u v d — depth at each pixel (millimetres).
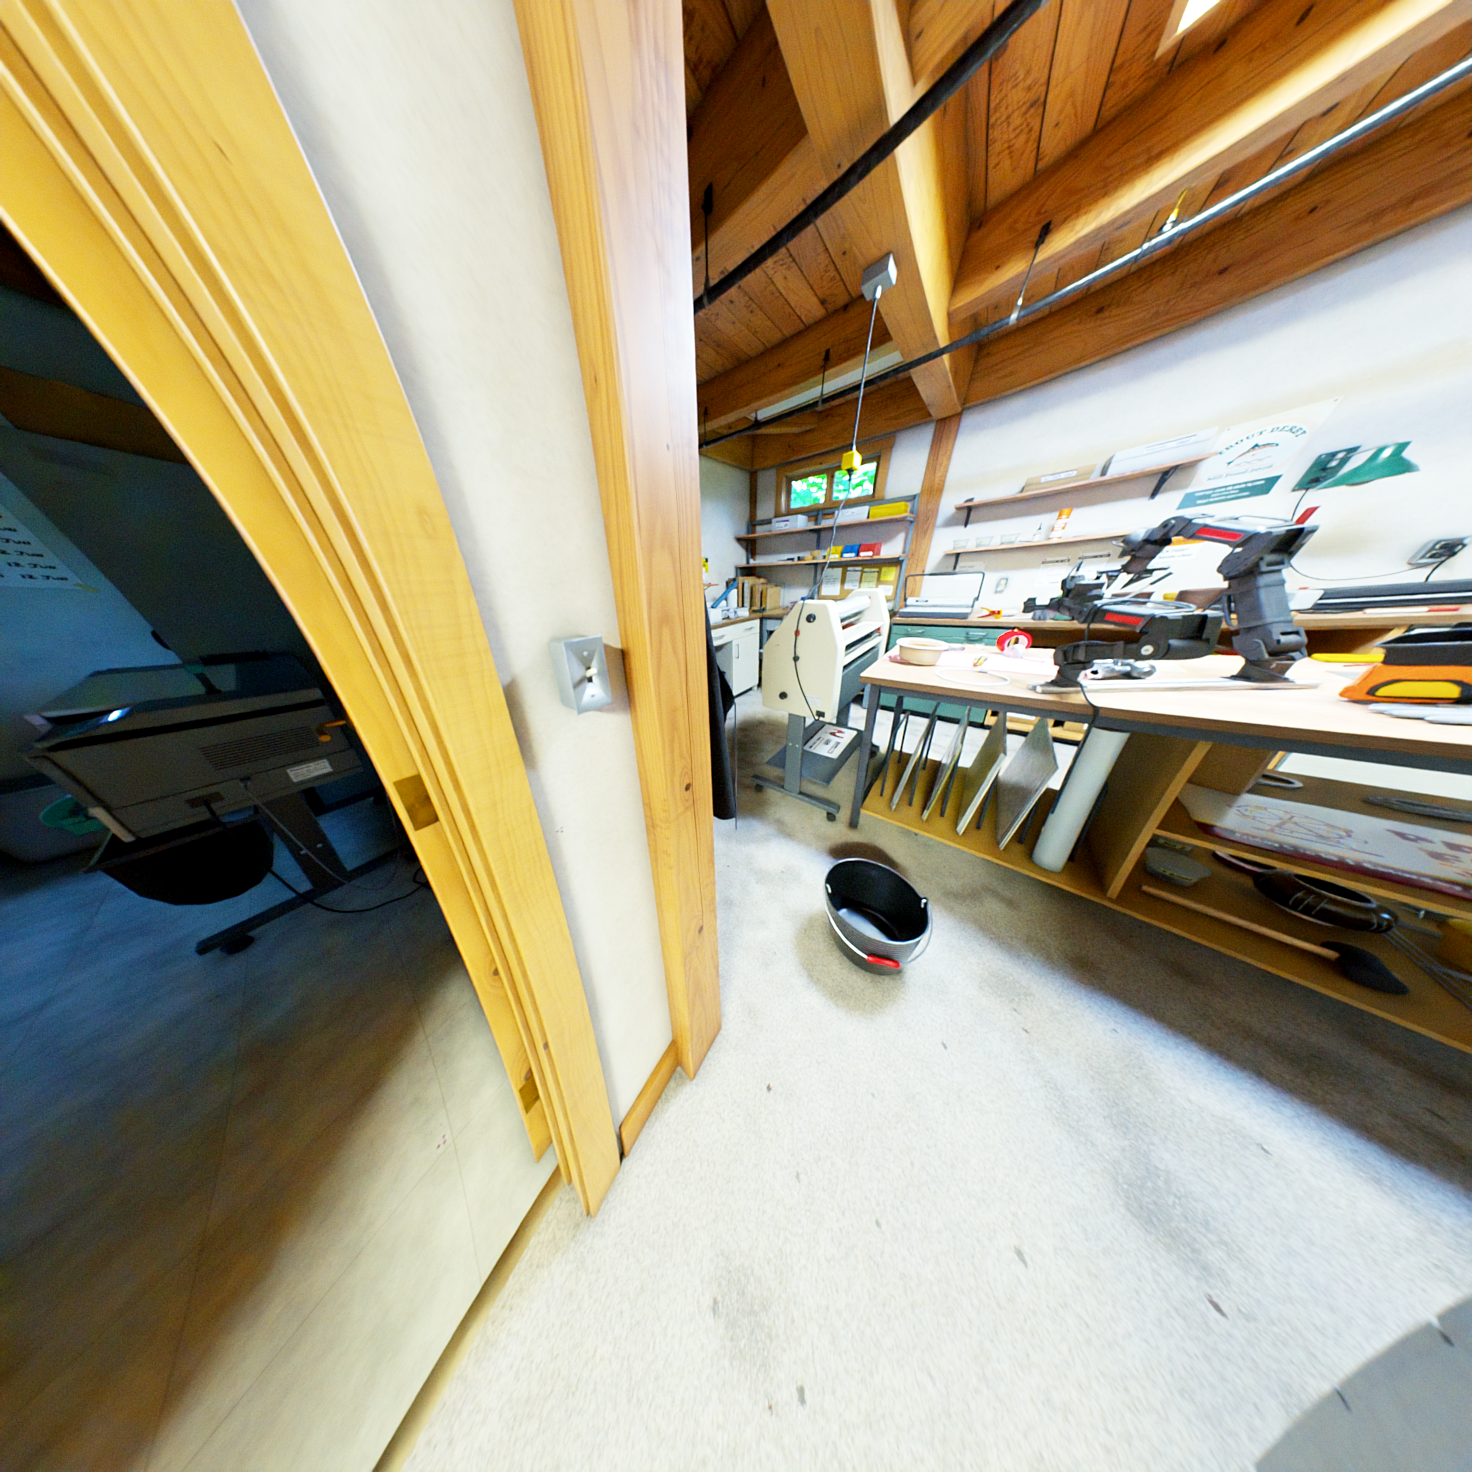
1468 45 1790
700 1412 697
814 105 1032
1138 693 1206
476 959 640
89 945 1579
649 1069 922
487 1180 886
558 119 362
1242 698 1139
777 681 1798
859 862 1381
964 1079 993
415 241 324
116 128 249
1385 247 2093
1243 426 2313
